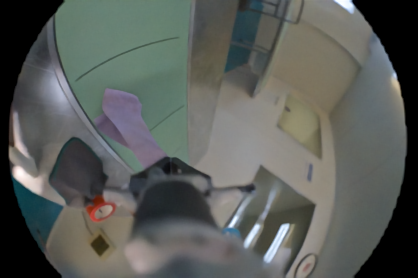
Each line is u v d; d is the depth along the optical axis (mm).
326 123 1976
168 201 58
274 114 1747
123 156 317
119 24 107
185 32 235
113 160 286
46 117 72
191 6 177
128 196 84
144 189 79
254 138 1419
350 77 1178
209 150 1261
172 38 222
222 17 275
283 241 1426
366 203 346
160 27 176
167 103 366
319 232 753
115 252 550
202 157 1177
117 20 97
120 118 200
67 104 110
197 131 708
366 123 737
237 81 2179
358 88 976
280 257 1140
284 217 1981
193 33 255
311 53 1650
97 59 121
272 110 1799
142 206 57
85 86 130
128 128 180
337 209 818
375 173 364
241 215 4511
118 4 70
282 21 803
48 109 72
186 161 846
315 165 1291
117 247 589
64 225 436
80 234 496
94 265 342
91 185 79
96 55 114
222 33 339
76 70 96
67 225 463
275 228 1968
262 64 1579
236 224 4240
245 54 2411
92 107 166
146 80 250
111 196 80
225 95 1840
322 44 1282
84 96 138
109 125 187
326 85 1854
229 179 1109
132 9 99
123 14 96
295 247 1062
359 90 944
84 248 417
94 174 196
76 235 460
